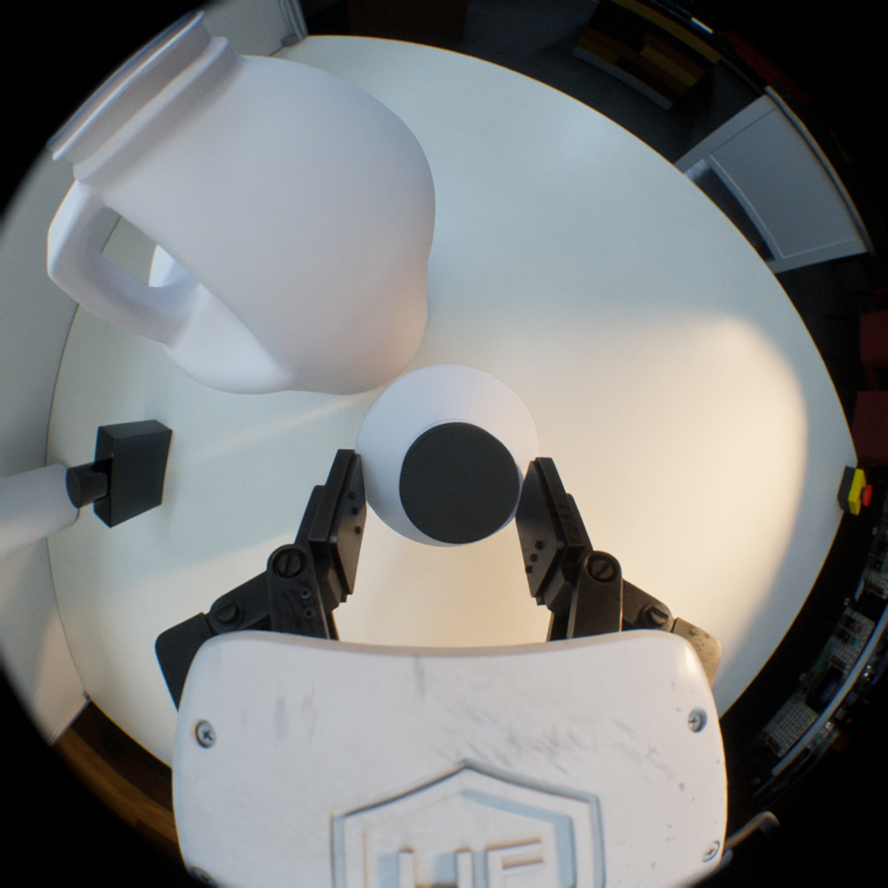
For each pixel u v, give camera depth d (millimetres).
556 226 244
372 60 198
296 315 71
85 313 208
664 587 296
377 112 55
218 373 93
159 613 259
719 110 930
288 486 255
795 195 371
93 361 219
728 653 333
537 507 104
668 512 284
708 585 303
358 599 271
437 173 231
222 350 91
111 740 439
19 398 141
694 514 287
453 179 233
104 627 255
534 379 259
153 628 261
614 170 239
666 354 265
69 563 239
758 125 283
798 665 878
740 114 302
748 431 283
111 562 247
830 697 462
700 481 283
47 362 182
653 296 257
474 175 233
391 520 123
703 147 534
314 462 254
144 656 265
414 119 220
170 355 91
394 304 95
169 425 239
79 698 230
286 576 73
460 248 242
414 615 276
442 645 282
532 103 222
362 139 52
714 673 56
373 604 272
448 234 240
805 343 280
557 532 87
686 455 278
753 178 472
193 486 248
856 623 567
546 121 227
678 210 248
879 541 594
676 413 272
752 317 268
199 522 252
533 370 258
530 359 257
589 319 256
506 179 236
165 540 251
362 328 90
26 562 166
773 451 291
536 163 234
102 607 252
